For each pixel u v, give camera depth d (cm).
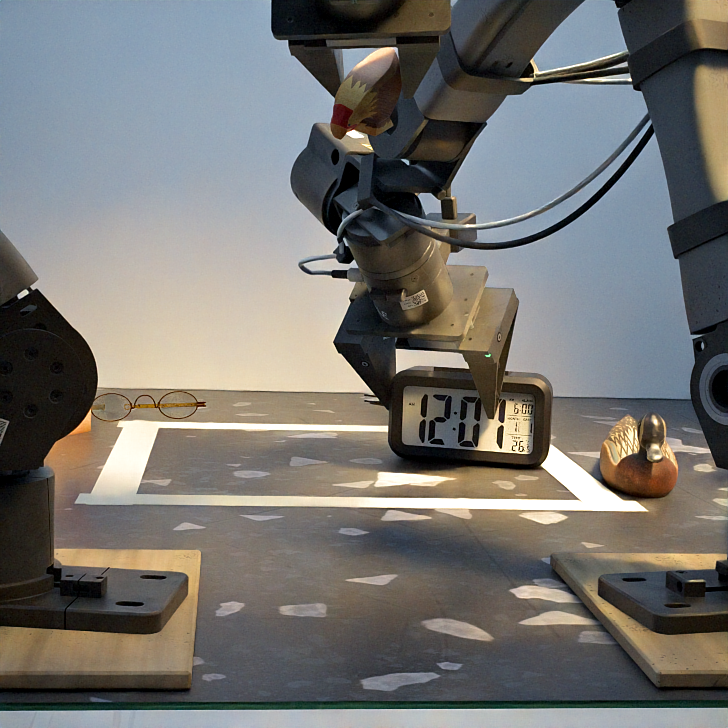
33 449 64.3
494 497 100.6
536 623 70.5
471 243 90.1
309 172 104.8
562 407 147.2
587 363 155.0
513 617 71.3
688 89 73.1
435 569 80.2
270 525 89.6
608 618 69.1
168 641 62.9
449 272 107.6
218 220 148.9
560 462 115.1
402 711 58.4
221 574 77.6
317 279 150.7
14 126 145.6
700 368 71.6
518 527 91.4
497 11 85.8
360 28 77.0
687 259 73.6
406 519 92.6
